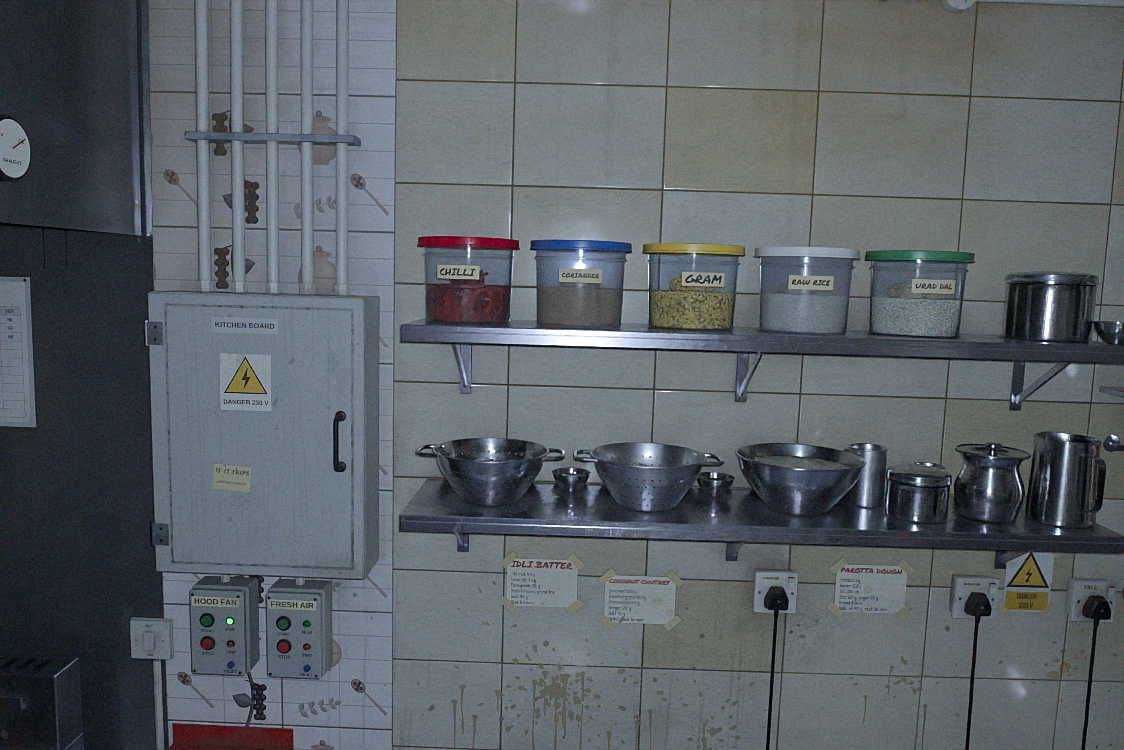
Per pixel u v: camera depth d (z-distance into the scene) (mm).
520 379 1720
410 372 1722
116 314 1716
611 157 1665
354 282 1703
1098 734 1789
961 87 1637
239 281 1664
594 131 1660
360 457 1612
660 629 1777
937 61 1632
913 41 1629
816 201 1668
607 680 1793
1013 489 1510
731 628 1775
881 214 1669
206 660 1716
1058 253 1671
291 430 1608
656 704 1797
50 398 1739
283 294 1626
